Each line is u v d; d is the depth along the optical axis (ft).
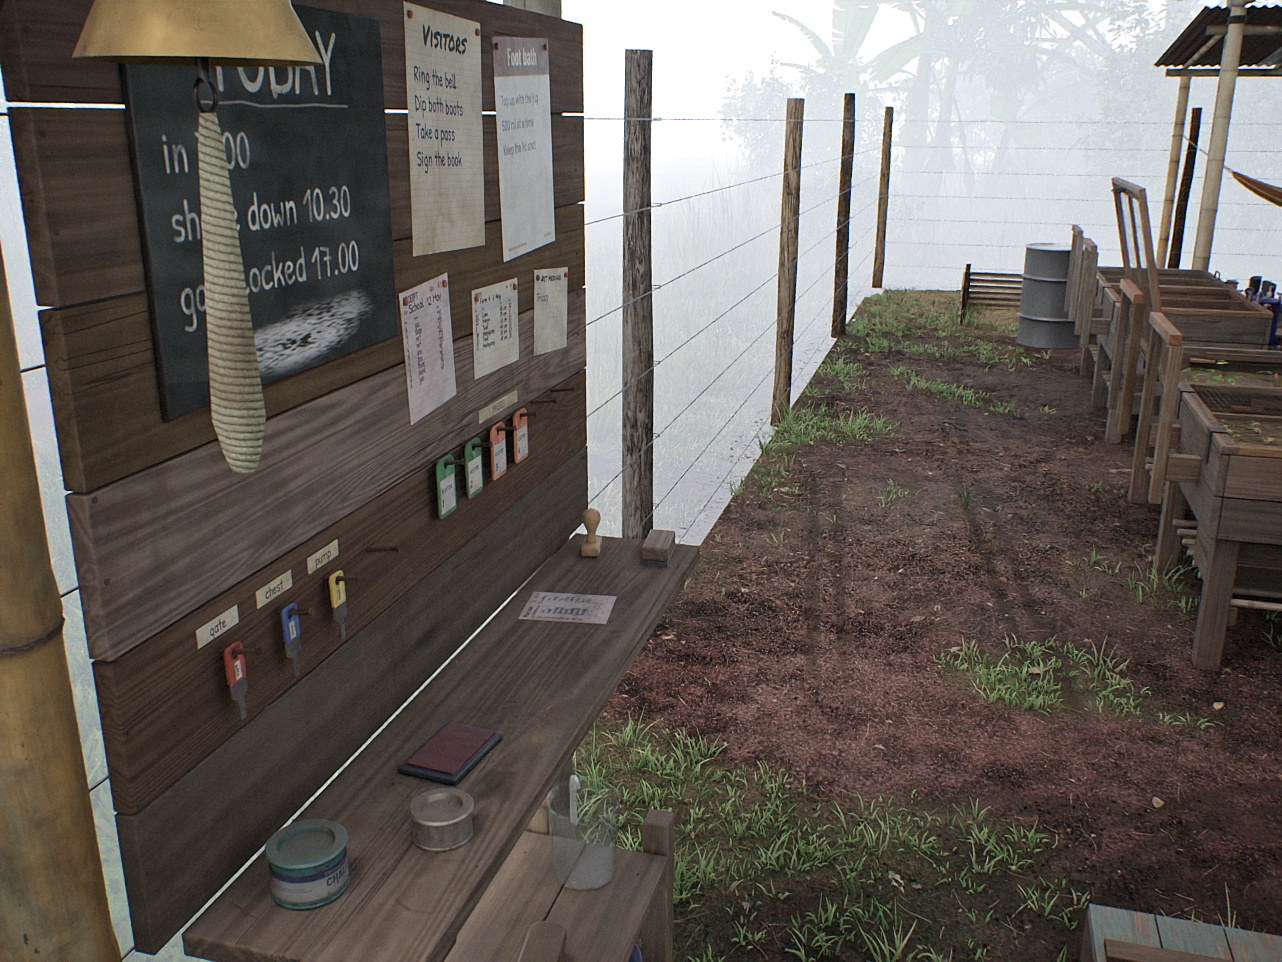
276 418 3.611
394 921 3.406
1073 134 62.198
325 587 3.985
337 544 4.036
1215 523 11.074
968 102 77.973
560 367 6.143
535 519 5.968
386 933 3.355
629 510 11.792
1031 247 27.744
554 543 6.292
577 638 5.269
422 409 4.585
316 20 3.589
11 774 2.861
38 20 2.574
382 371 4.271
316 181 3.665
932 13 55.295
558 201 5.898
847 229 28.661
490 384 5.242
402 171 4.267
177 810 3.295
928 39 53.794
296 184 3.559
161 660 3.171
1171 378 11.529
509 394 5.470
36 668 2.853
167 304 3.029
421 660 4.782
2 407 2.679
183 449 3.186
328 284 3.786
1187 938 7.134
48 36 2.605
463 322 4.901
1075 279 22.540
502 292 5.276
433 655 4.893
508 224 5.277
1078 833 8.906
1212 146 23.560
